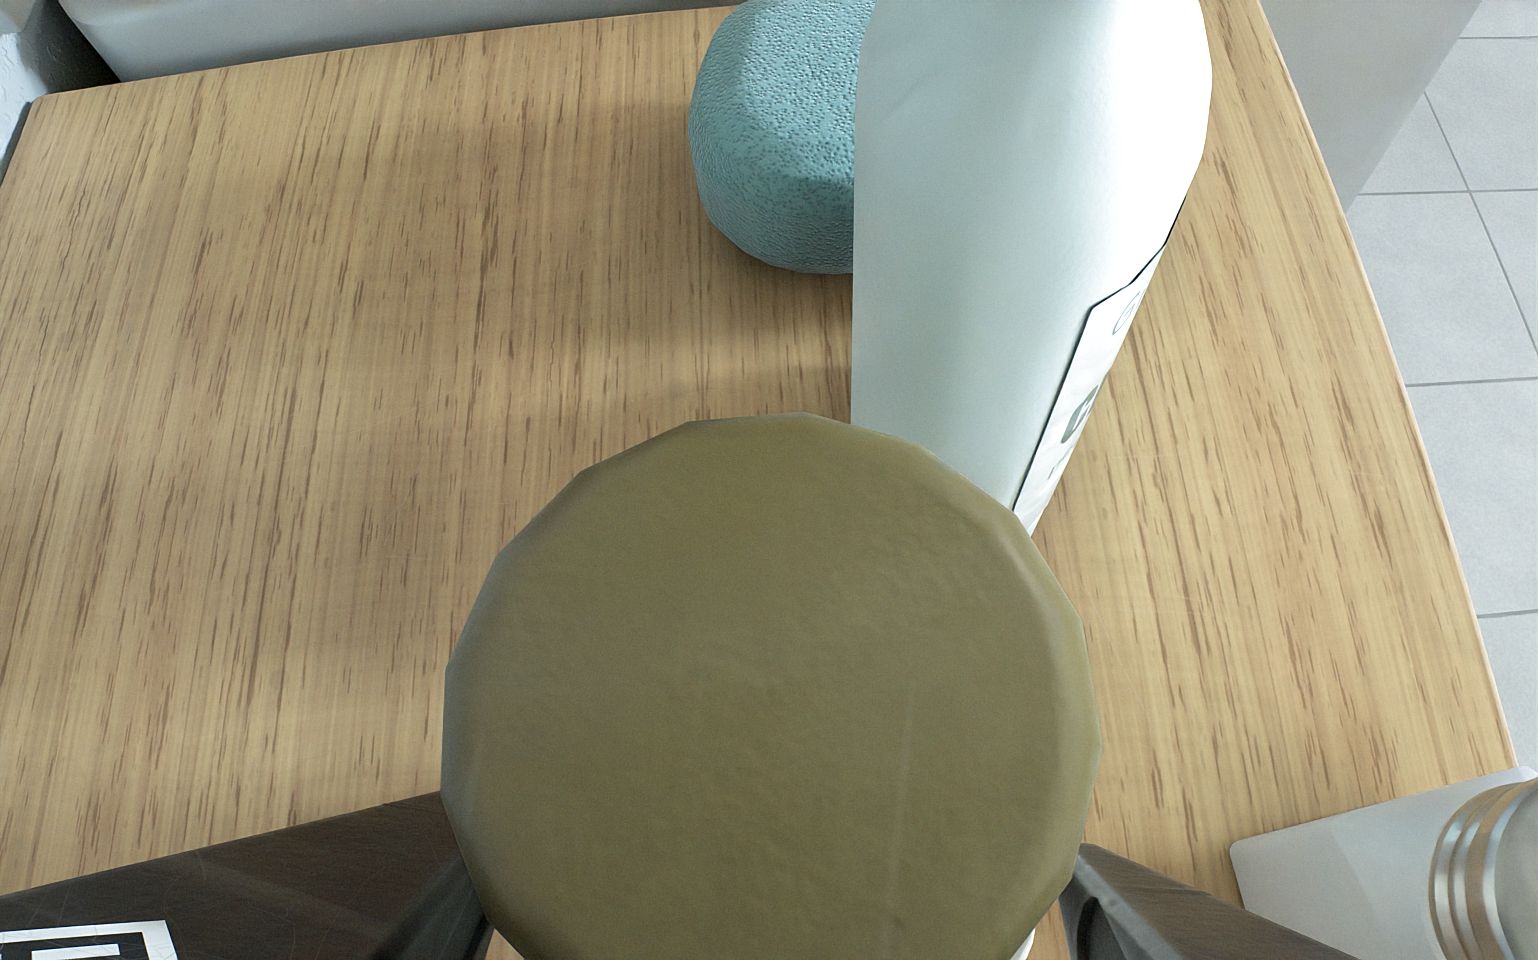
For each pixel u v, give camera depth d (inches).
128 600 10.79
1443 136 54.06
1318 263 11.60
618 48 13.68
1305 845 7.42
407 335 11.96
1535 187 52.29
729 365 11.50
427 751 9.93
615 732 2.08
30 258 12.97
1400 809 6.75
